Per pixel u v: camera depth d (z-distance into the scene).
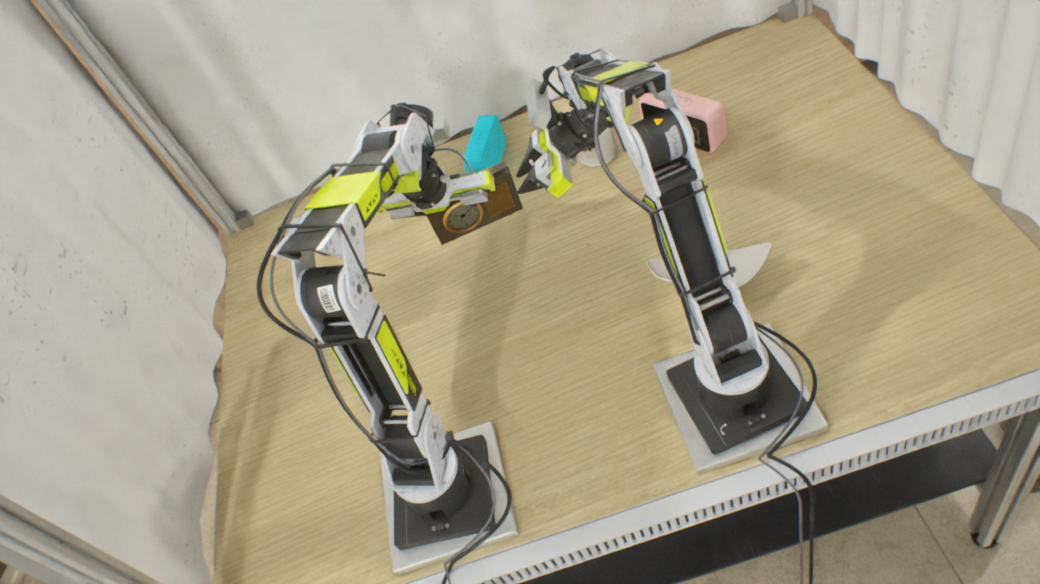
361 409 1.282
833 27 2.223
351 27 1.442
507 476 1.130
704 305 0.976
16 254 1.024
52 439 0.969
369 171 0.947
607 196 1.420
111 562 0.921
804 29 1.548
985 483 1.410
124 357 1.183
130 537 1.024
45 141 1.184
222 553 1.188
